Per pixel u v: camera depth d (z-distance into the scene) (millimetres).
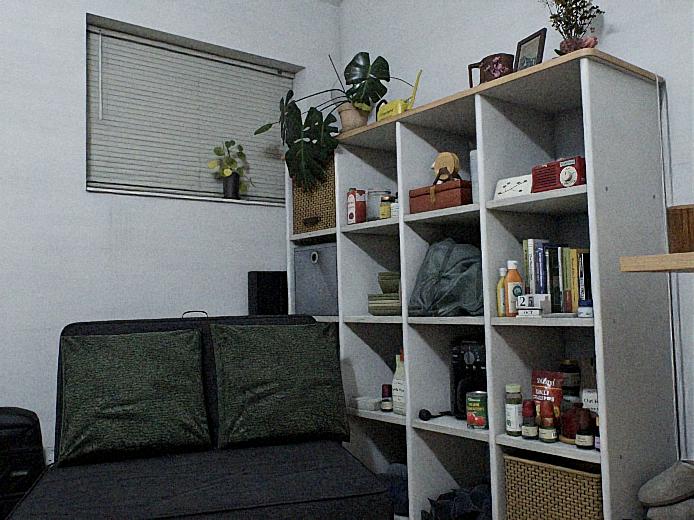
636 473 1684
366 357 2524
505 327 1946
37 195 2237
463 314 2091
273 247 2843
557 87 1903
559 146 2167
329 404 2051
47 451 2177
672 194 1887
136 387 1909
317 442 2021
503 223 1973
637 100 1825
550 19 2225
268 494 1494
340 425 2055
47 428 2208
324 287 2572
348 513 1493
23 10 2247
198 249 2613
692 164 1844
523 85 1876
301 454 1849
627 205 1747
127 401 1876
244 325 2118
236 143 2880
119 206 2419
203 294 2614
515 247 2004
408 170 2234
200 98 2781
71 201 2309
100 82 2487
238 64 2901
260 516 1436
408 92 2782
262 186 2952
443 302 2076
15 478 1924
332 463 1746
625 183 1748
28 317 2193
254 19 2859
